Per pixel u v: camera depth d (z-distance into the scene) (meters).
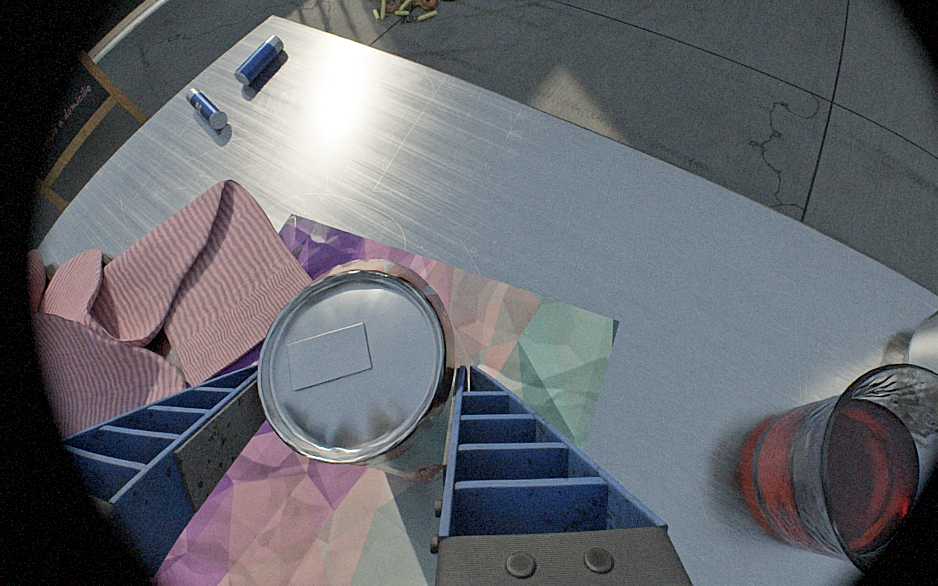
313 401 0.110
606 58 1.529
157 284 0.228
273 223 0.254
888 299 0.211
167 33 1.846
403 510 0.181
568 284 0.226
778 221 0.237
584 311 0.218
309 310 0.122
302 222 0.253
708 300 0.218
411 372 0.112
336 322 0.119
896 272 0.218
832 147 1.303
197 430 0.088
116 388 0.204
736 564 0.163
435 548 0.064
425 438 0.120
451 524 0.068
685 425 0.191
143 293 0.227
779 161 1.283
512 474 0.089
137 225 0.261
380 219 0.251
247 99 0.309
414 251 0.240
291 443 0.102
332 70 0.316
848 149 1.297
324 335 0.117
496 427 0.099
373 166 0.270
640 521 0.069
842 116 1.365
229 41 1.742
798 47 1.539
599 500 0.077
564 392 0.201
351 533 0.177
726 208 0.243
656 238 0.236
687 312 0.216
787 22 1.616
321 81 0.311
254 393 0.114
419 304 0.121
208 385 0.111
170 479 0.077
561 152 0.267
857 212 1.187
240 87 0.316
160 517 0.072
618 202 0.248
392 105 0.294
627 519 0.072
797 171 1.263
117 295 0.228
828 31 1.591
